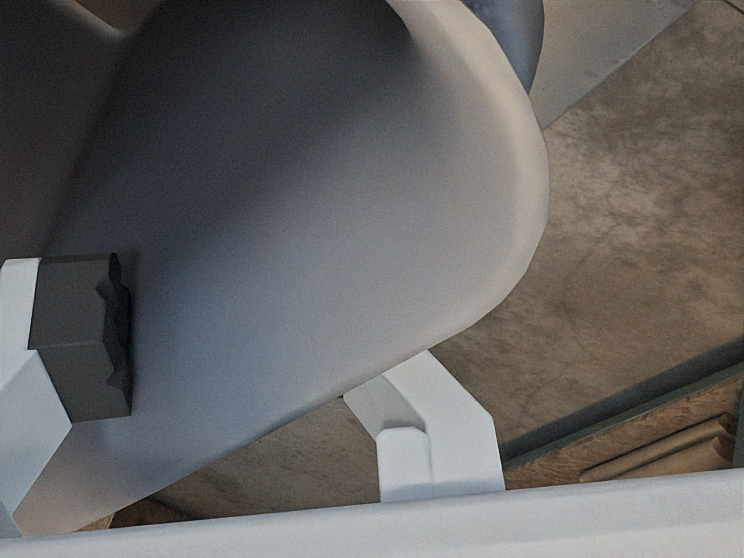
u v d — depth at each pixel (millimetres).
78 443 173
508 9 89
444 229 100
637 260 1875
